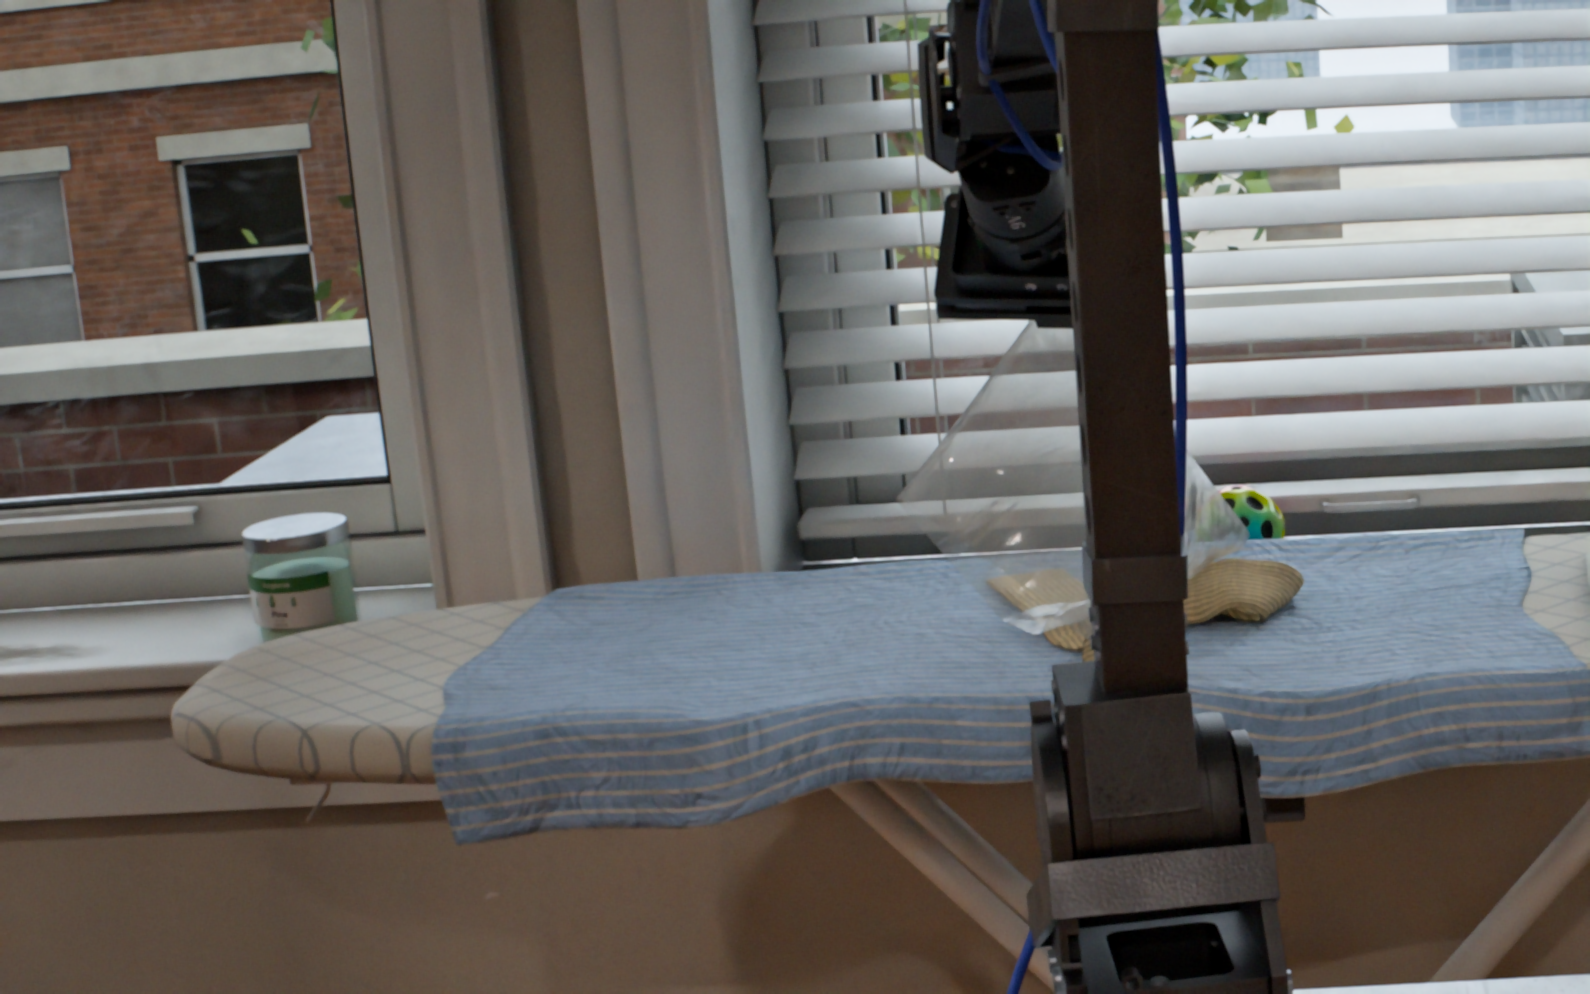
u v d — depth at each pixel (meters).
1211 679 1.589
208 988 2.067
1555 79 2.014
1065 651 1.661
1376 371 2.074
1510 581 1.774
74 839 2.025
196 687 1.675
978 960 2.086
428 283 1.899
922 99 1.418
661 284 1.906
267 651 1.745
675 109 1.871
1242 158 2.013
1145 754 1.021
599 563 1.979
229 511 2.125
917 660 1.656
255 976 2.065
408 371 1.918
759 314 2.006
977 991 2.094
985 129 1.376
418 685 1.652
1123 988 1.011
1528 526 2.165
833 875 2.060
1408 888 2.083
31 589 2.124
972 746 1.538
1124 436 0.989
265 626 1.962
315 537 1.947
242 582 2.131
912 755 1.540
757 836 2.048
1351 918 2.089
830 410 2.053
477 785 1.550
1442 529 2.163
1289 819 1.582
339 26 2.015
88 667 1.951
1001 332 2.057
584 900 2.058
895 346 2.046
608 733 1.546
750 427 1.957
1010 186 1.432
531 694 1.620
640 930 2.067
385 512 2.131
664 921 2.066
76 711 1.964
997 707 1.546
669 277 1.905
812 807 2.043
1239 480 2.156
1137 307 0.973
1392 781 2.057
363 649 1.739
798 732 1.540
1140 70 0.943
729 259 1.907
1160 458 0.995
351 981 2.070
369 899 2.050
